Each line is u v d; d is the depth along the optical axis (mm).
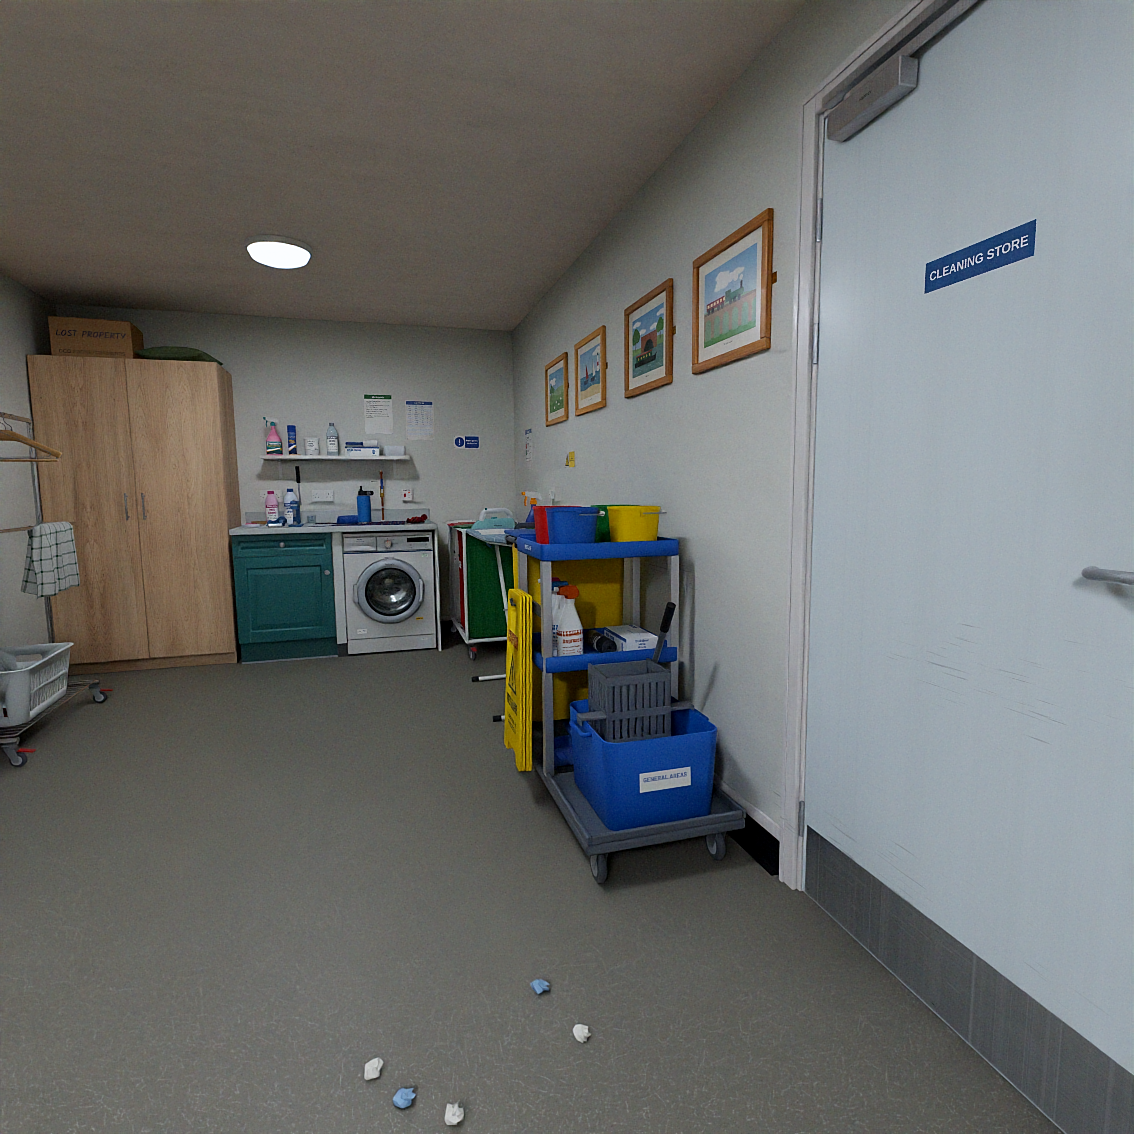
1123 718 1045
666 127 2281
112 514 4125
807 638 1800
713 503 2267
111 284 3943
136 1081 1299
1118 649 1048
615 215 3016
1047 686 1161
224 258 3522
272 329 4723
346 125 2248
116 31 1778
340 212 2953
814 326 1700
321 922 1771
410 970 1591
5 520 3632
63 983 1560
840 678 1682
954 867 1369
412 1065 1328
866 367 1547
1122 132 1010
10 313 3780
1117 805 1059
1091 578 1022
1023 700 1206
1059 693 1141
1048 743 1164
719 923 1750
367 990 1529
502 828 2250
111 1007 1486
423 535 4645
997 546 1243
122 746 3010
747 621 2091
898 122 1425
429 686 3876
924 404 1391
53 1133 1195
